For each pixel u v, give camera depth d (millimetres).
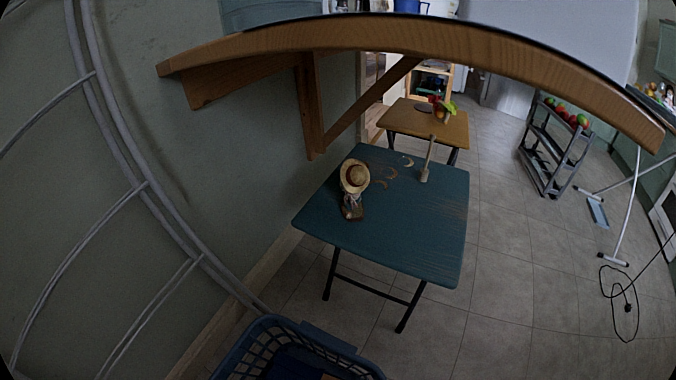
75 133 143
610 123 53
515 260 702
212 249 474
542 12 57
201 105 332
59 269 106
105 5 103
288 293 695
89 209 186
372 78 2761
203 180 409
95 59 114
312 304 665
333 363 505
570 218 804
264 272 687
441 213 366
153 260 320
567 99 66
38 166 89
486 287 644
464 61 89
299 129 675
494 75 1743
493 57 79
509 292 607
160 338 329
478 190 1036
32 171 78
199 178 398
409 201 393
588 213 800
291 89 577
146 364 275
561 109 791
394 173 456
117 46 159
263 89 485
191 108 325
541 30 64
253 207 584
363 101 545
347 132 1016
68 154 138
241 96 433
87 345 139
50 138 103
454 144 559
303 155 742
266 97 504
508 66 77
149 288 311
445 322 577
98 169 195
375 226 354
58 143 118
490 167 1185
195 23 263
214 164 426
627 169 982
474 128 1593
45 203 105
